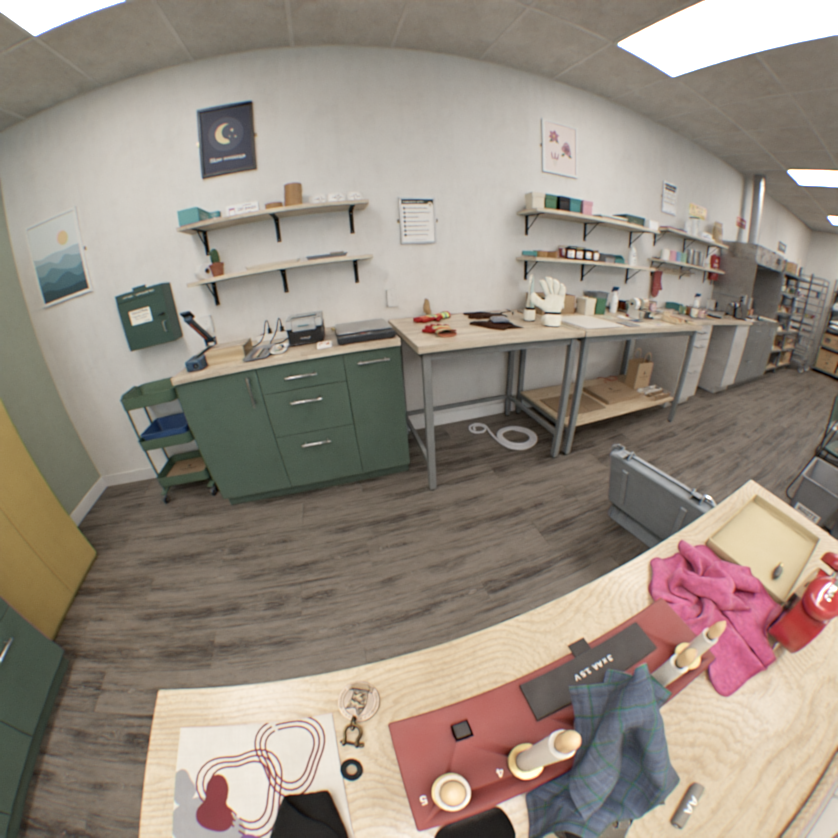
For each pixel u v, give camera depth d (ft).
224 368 4.462
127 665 2.669
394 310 6.844
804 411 8.091
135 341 4.878
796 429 7.066
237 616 3.695
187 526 5.207
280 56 3.653
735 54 2.428
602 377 9.297
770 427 7.332
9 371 3.414
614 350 9.399
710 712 0.691
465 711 0.819
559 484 6.130
